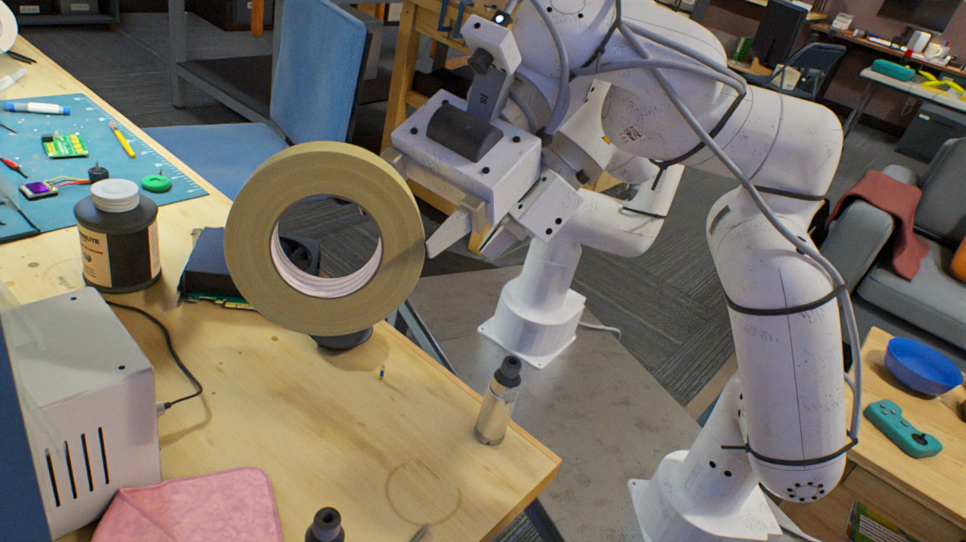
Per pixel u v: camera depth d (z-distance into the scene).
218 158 1.741
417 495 0.635
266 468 0.623
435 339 1.016
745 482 0.705
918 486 1.242
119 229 0.734
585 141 0.665
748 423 0.560
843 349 2.513
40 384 0.460
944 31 5.472
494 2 2.285
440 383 0.776
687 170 3.871
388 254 0.459
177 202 0.981
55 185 0.943
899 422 1.359
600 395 0.991
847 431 0.562
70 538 0.527
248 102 2.670
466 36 0.446
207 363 0.720
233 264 0.443
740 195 0.573
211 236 0.851
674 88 0.478
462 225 0.467
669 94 0.473
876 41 5.329
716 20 6.615
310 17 1.720
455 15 2.140
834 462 0.552
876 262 2.276
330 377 0.744
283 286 0.455
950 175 2.434
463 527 0.616
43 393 0.454
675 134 0.517
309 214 2.480
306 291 0.462
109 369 0.485
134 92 3.065
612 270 2.636
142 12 4.101
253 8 4.117
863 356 1.606
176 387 0.682
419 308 1.075
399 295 0.472
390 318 1.163
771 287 0.482
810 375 0.504
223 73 2.884
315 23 1.701
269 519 0.575
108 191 0.741
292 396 0.707
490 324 1.073
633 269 2.682
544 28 0.475
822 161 0.517
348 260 2.276
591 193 0.927
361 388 0.740
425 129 0.495
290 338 0.784
